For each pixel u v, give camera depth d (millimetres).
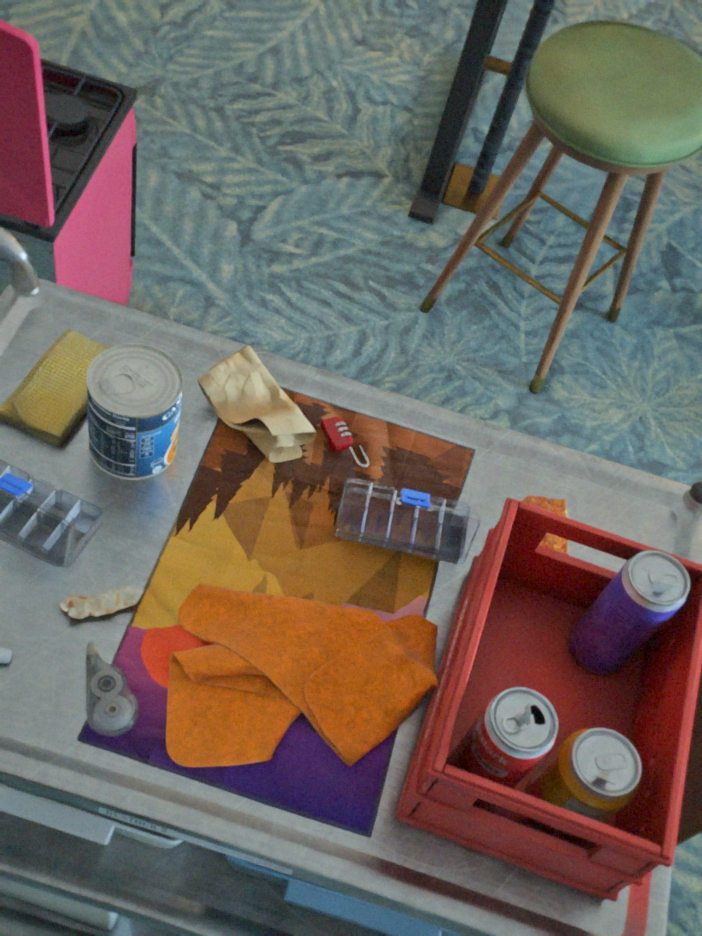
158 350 1123
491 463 1251
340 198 2747
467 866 1012
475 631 976
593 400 2532
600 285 2727
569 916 1004
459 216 2779
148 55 2905
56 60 2839
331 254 2644
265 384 1237
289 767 1032
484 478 1239
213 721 1040
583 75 2061
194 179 2702
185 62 2914
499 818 957
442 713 969
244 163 2758
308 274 2600
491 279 2682
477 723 936
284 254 2621
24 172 1714
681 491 1260
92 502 1146
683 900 1969
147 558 1122
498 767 928
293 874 997
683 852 2012
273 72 2950
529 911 1000
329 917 1304
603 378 2571
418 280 2644
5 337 1235
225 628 1085
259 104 2877
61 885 1270
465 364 2530
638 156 2031
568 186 2897
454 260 2454
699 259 2826
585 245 2233
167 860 1309
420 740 1041
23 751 1000
